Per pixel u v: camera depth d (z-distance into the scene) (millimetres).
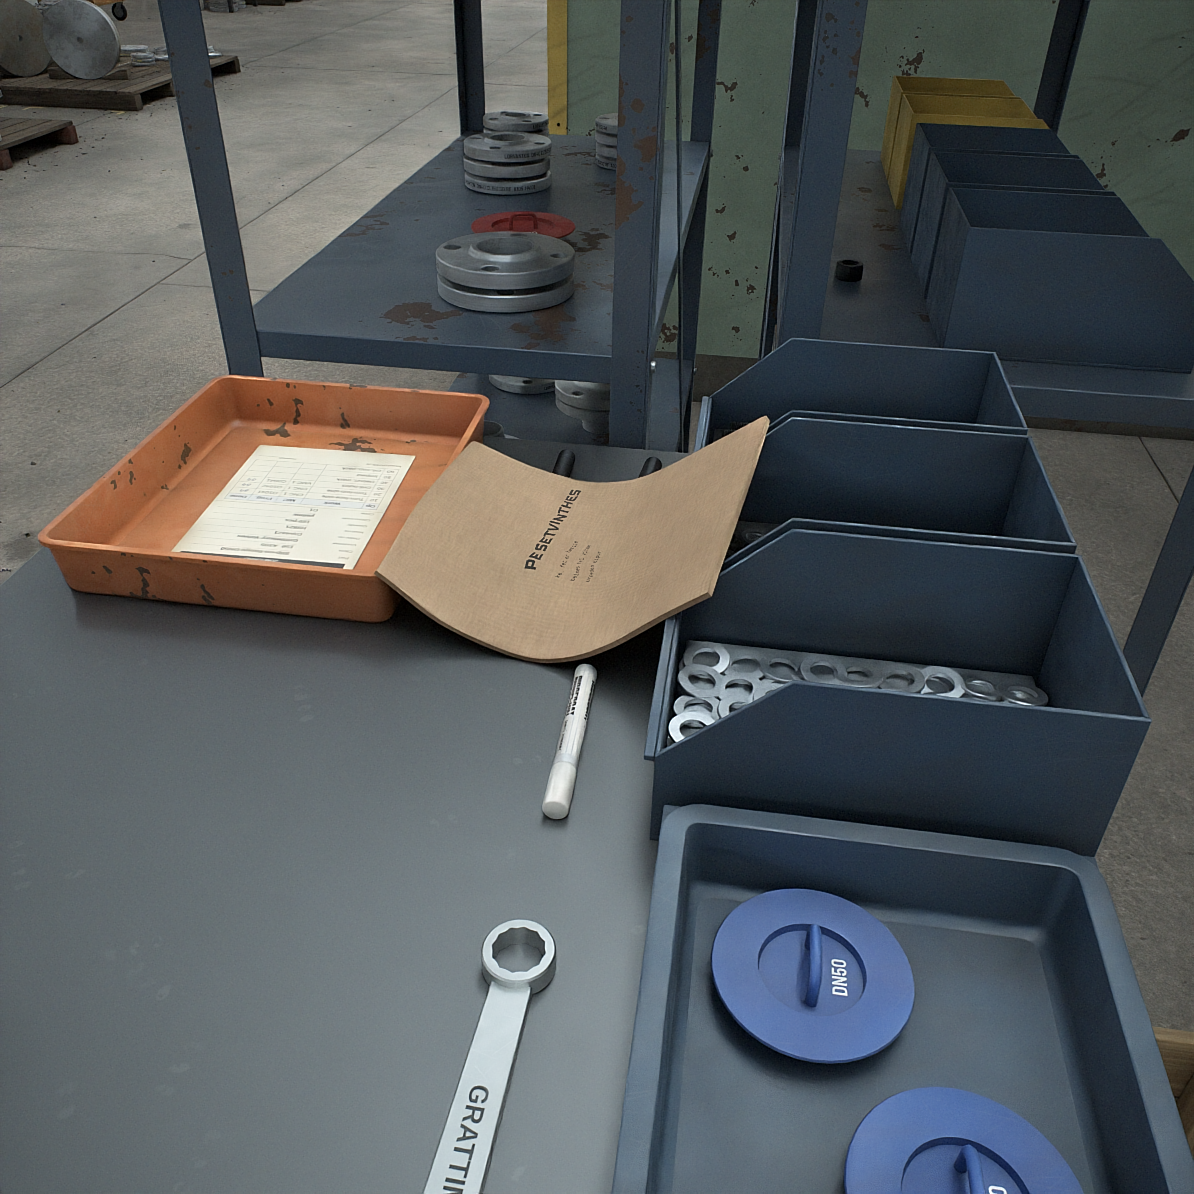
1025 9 2468
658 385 1960
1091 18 2459
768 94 2651
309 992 516
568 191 1543
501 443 1005
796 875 554
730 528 689
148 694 697
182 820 606
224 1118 464
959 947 539
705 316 2996
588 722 681
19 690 698
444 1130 453
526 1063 487
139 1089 474
